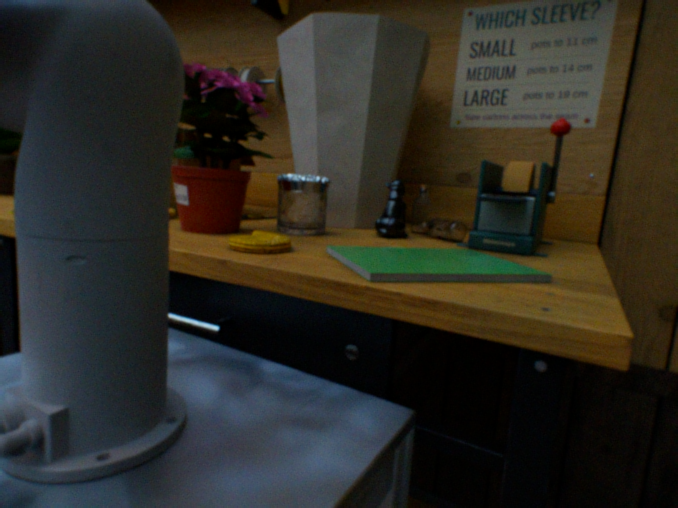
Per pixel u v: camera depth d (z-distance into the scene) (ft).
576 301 1.502
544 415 1.426
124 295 1.002
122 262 0.987
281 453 1.116
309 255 1.988
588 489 3.527
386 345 1.671
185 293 2.127
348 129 2.938
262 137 2.466
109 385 1.017
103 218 0.949
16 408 1.019
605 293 1.650
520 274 1.726
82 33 0.852
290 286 1.663
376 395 1.715
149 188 1.010
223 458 1.084
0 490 0.948
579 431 3.506
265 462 1.079
